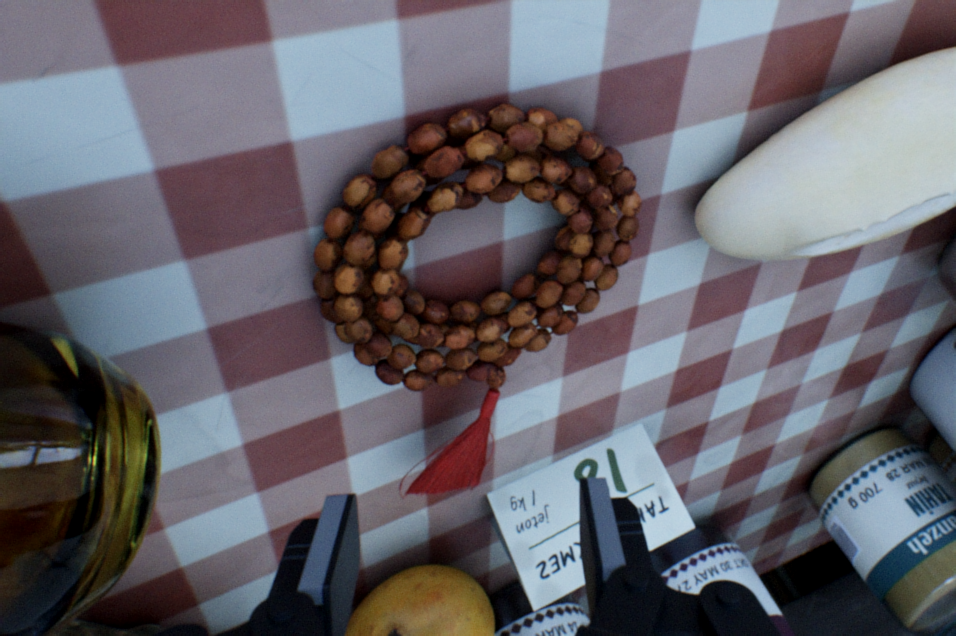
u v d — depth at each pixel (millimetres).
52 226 233
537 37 261
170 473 318
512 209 307
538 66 269
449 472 372
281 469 347
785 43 314
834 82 342
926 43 353
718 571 566
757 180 328
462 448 364
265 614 187
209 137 235
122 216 240
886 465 607
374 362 310
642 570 198
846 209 328
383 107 253
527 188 283
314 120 246
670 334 416
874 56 343
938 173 330
